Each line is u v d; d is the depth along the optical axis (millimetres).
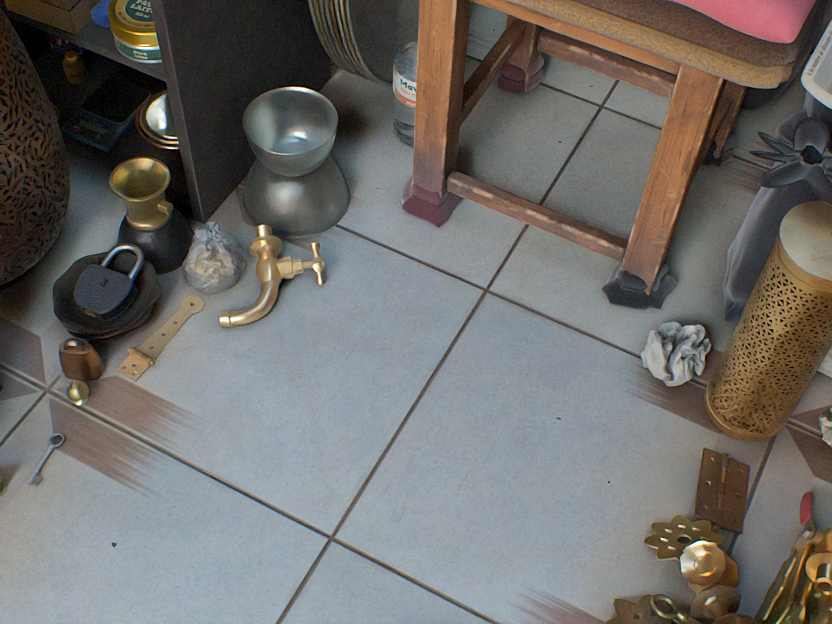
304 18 1496
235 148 1468
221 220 1482
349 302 1407
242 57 1385
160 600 1166
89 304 1338
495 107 1629
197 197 1434
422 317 1397
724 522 1231
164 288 1412
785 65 1032
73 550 1197
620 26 1076
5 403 1303
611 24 1078
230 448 1277
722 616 1114
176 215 1419
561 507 1245
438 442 1290
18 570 1181
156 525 1217
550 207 1515
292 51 1503
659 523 1232
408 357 1360
